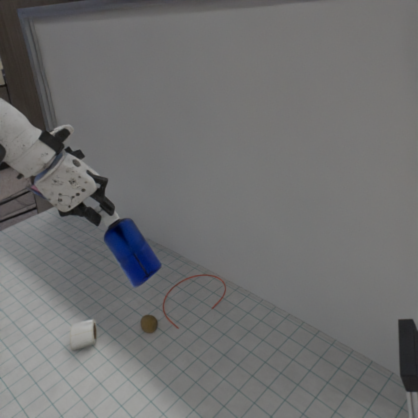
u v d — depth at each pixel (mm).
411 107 947
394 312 1109
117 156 1908
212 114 1402
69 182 986
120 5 1540
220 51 1307
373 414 1069
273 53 1168
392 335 1131
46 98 2226
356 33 991
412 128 957
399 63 941
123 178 1917
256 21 1182
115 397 1197
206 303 1465
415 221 1008
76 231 2043
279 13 1123
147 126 1686
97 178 1010
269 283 1406
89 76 1907
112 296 1570
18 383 1296
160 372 1244
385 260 1088
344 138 1079
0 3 3158
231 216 1460
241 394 1150
